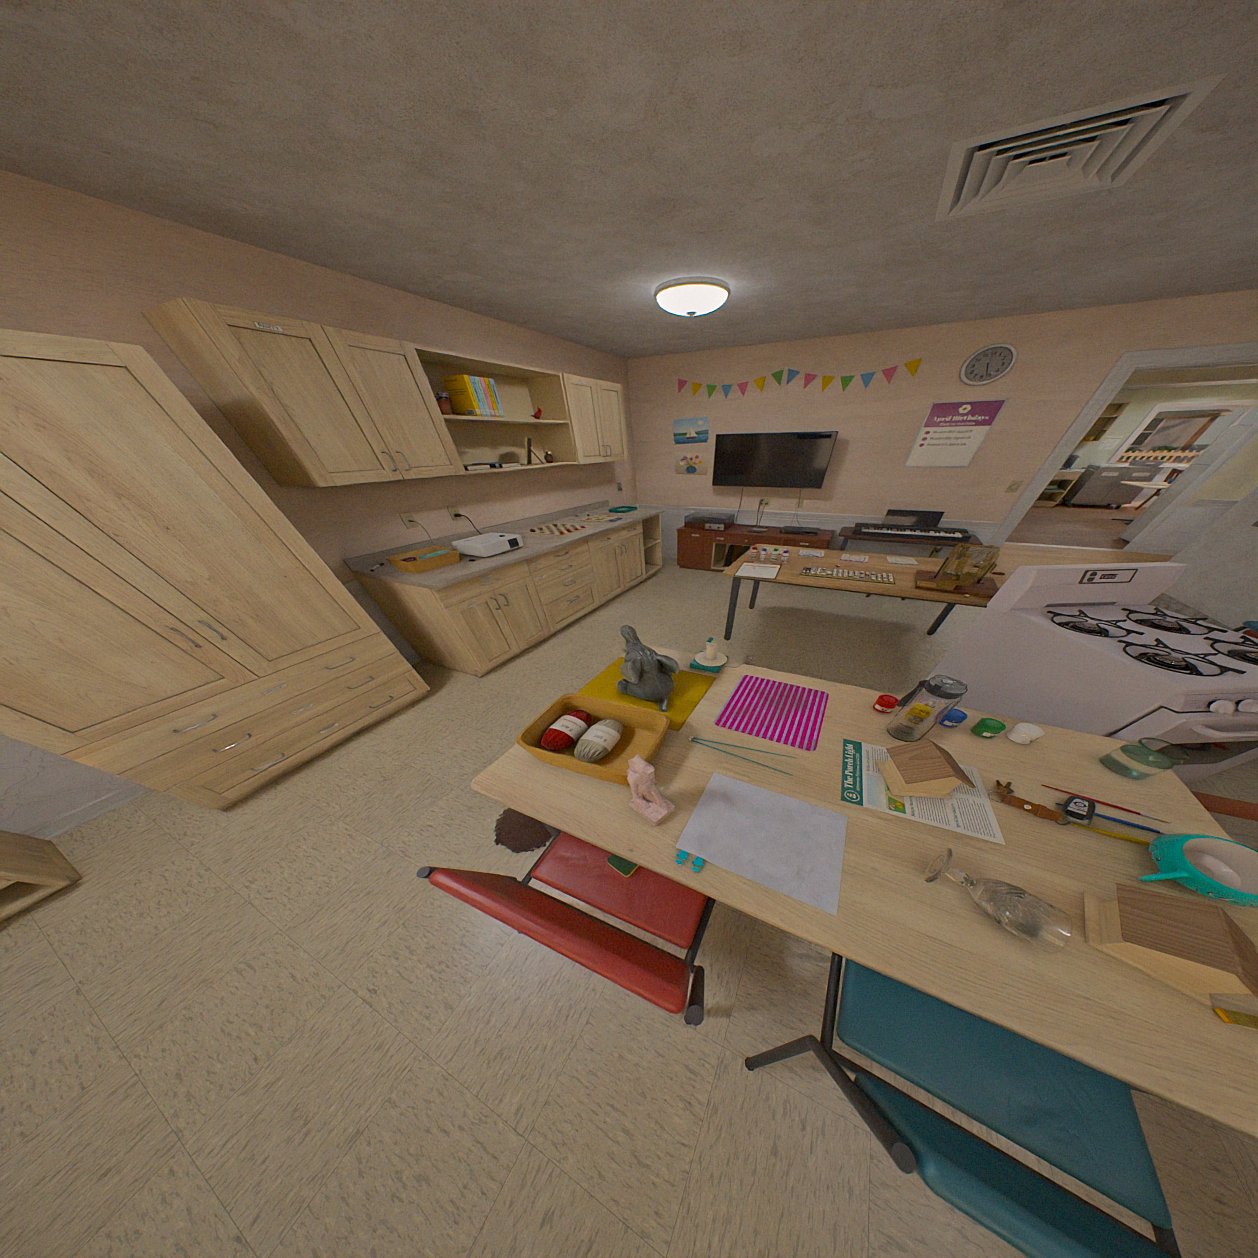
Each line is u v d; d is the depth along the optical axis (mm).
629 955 508
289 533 1265
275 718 1412
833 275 1606
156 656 1102
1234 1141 724
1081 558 4120
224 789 1355
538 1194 686
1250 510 2303
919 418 2689
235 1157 727
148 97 739
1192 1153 713
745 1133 742
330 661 1511
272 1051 854
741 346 2792
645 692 1018
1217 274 1669
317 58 671
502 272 1520
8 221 946
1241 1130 401
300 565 1326
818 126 837
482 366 1965
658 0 592
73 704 1002
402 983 958
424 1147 734
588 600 2833
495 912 525
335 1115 771
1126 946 515
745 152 909
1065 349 2213
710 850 679
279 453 1386
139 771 1148
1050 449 2539
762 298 1852
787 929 573
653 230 1238
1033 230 1281
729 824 726
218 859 1256
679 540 3735
